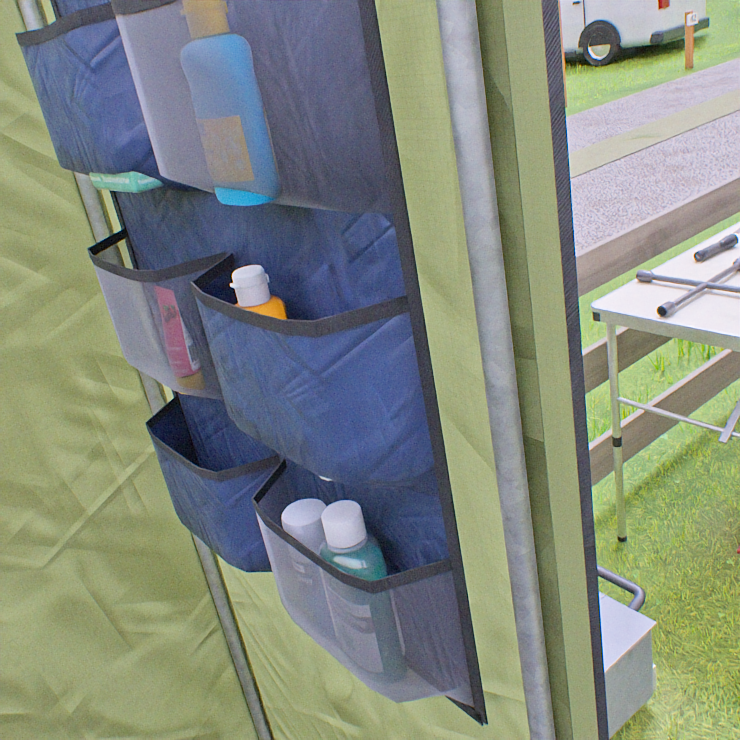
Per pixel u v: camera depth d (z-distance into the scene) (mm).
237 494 886
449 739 860
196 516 980
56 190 1054
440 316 585
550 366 511
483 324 510
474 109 452
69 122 785
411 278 552
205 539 989
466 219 485
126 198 943
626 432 2306
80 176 1050
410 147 541
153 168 739
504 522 579
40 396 1097
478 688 712
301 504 793
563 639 619
